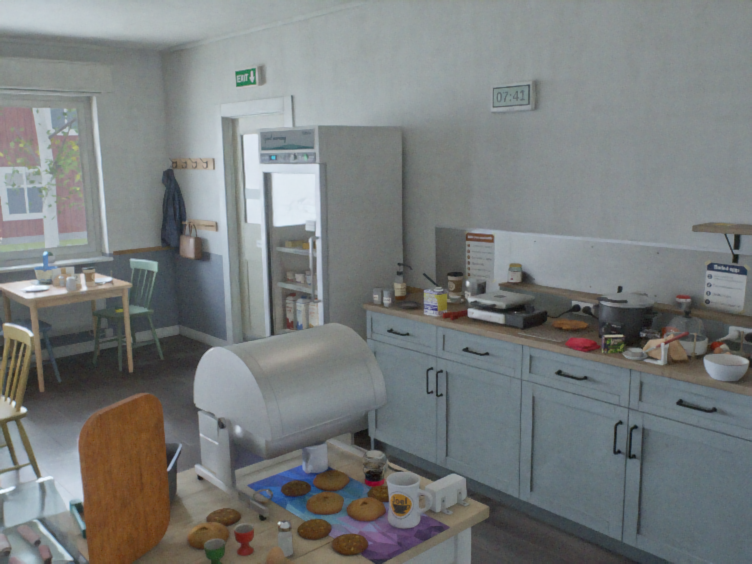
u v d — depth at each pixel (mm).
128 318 5830
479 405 3567
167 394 5357
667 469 2864
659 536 2930
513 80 3826
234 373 1975
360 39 4663
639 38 3286
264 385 1900
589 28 3463
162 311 7018
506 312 3525
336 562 1725
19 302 5565
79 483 3919
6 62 5731
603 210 3536
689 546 2839
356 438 4474
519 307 3572
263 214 4516
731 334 2986
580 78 3533
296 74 5212
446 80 4170
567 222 3697
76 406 5132
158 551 1786
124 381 5684
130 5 4636
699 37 3089
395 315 3905
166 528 1839
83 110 6433
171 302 7070
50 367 6097
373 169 4309
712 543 2767
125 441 1684
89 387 5551
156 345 6225
